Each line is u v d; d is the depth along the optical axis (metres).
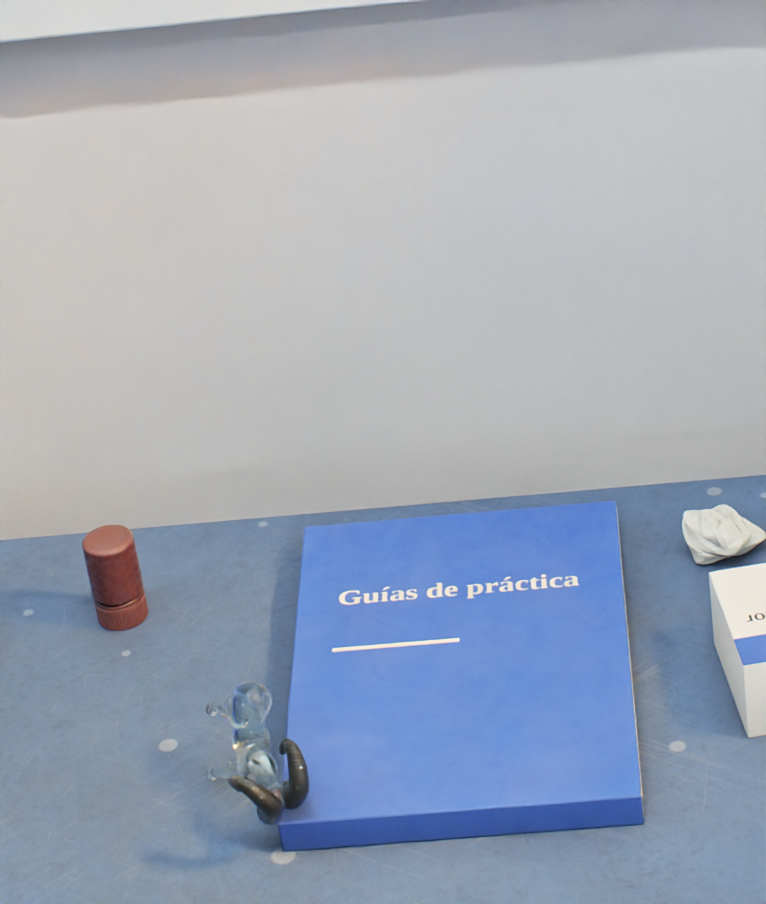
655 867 1.493
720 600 1.610
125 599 1.734
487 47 1.802
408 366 1.927
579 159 1.842
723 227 1.866
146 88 1.821
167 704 1.673
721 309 1.899
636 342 1.913
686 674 1.639
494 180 1.851
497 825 1.527
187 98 1.825
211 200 1.863
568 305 1.899
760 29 1.792
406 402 1.942
